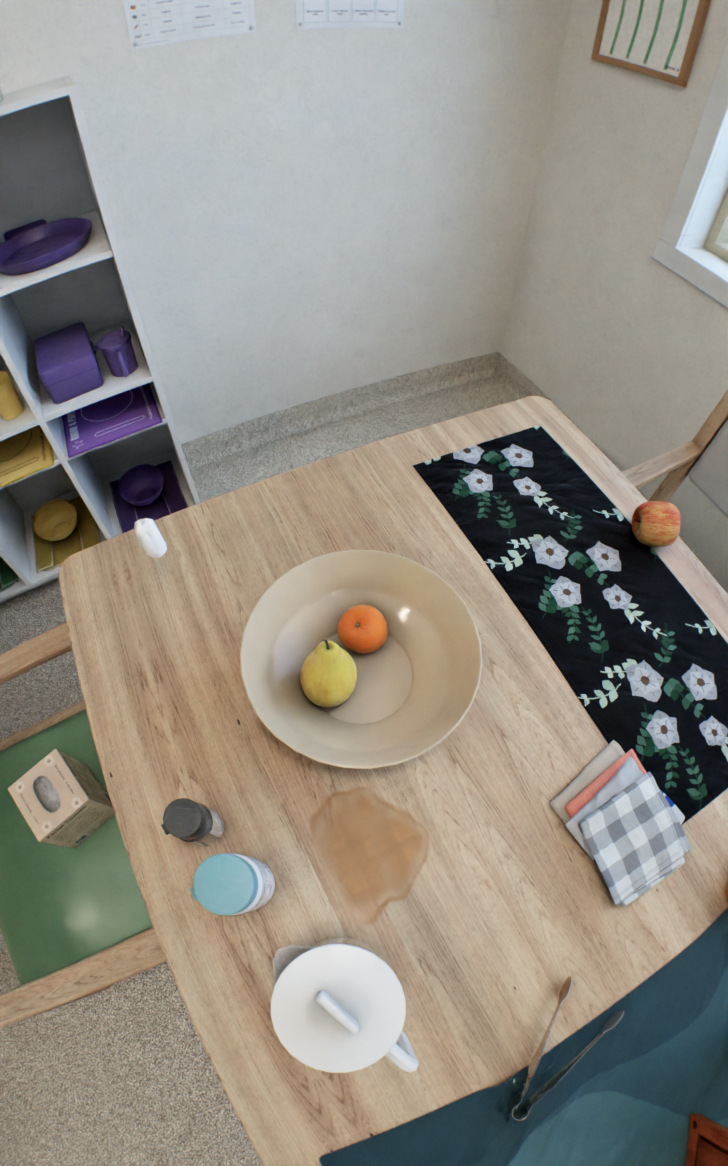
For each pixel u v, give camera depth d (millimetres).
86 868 803
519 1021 467
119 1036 986
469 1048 454
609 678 676
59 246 917
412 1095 428
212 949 508
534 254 1674
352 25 896
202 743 630
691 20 726
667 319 1321
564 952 505
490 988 488
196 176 1100
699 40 752
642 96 980
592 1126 397
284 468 1891
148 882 542
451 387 2149
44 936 739
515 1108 412
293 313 1591
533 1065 429
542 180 1454
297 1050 344
